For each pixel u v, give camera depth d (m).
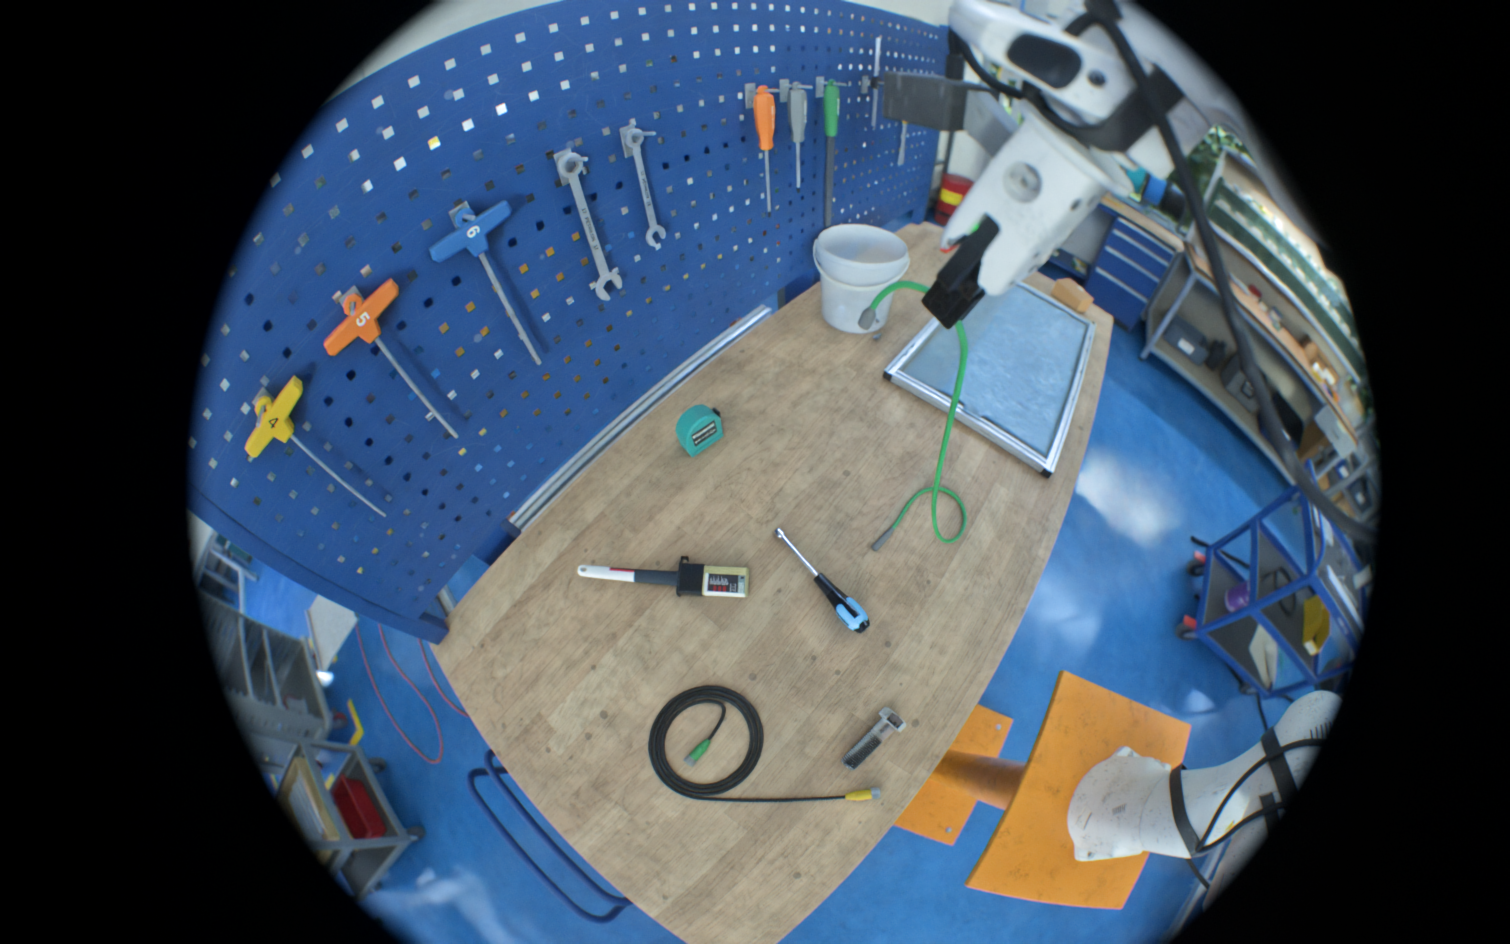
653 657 0.546
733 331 1.355
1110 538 1.552
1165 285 2.093
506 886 0.830
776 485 0.686
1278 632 0.729
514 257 0.354
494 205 0.290
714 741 0.487
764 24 0.339
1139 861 0.284
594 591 0.595
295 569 0.252
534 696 0.506
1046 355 0.859
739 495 0.677
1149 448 1.812
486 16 1.175
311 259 0.154
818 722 0.500
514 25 0.156
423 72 0.128
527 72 0.211
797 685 0.527
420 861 0.779
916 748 0.474
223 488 0.132
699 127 0.419
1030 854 0.341
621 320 0.543
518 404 0.474
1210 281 1.414
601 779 0.450
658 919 0.338
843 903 0.903
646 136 0.375
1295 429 1.479
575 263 0.426
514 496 0.545
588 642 0.554
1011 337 0.867
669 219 0.495
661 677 0.531
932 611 0.573
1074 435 0.735
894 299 0.950
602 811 0.425
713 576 0.593
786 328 0.889
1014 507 0.655
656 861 0.391
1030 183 0.139
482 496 0.492
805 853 0.403
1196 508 1.602
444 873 0.784
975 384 0.781
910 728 0.489
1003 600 0.575
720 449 0.724
